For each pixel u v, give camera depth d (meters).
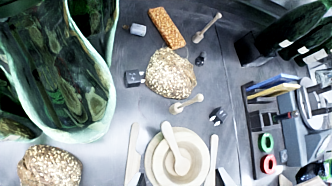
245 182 0.372
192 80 0.359
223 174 0.084
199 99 0.259
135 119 0.325
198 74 0.406
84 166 0.269
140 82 0.321
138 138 0.317
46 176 0.208
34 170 0.204
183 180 0.298
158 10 0.401
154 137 0.316
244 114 0.425
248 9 0.507
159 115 0.344
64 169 0.228
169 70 0.334
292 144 0.428
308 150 0.405
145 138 0.322
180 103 0.340
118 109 0.319
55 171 0.218
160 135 0.320
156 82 0.330
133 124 0.314
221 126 0.389
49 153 0.230
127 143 0.307
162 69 0.332
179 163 0.303
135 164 0.295
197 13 0.467
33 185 0.198
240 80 0.453
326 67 0.741
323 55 0.507
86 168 0.269
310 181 0.315
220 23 0.491
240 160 0.383
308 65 0.643
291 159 0.424
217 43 0.460
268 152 0.408
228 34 0.489
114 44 0.351
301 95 0.430
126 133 0.312
